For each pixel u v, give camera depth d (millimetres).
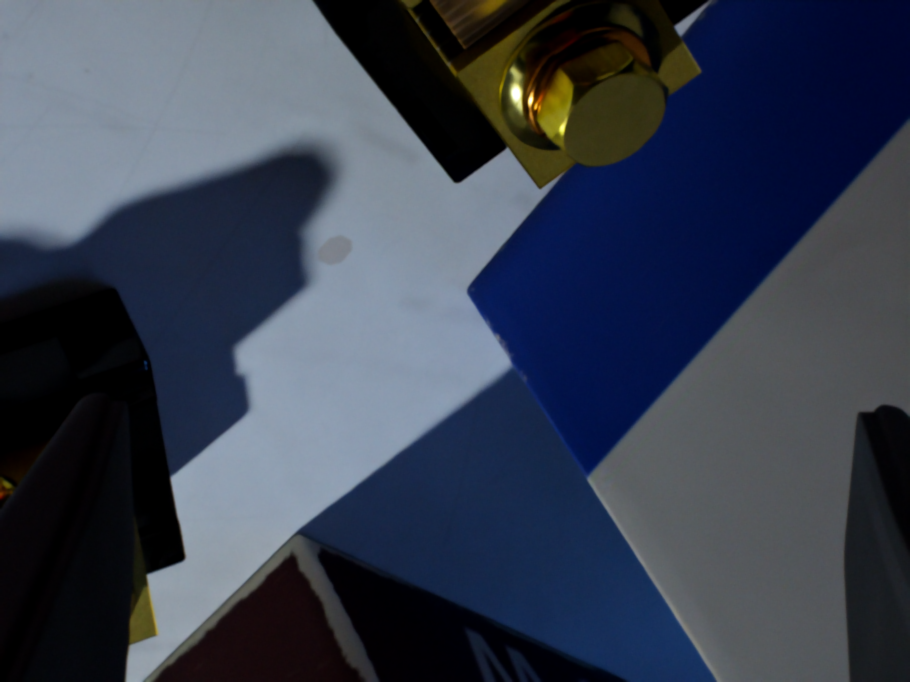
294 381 358
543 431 391
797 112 324
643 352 331
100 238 323
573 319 342
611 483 329
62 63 301
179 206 325
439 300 359
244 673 376
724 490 315
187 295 336
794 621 302
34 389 317
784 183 322
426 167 340
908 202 307
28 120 304
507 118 291
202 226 329
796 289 316
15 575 131
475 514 398
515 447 391
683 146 337
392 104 308
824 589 300
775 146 325
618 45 285
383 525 389
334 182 334
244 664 377
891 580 140
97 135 311
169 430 353
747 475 313
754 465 313
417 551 398
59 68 301
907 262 305
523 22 284
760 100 329
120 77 306
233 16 307
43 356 321
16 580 130
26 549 133
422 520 393
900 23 316
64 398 318
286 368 355
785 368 314
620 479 328
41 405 317
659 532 321
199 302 338
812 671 298
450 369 371
